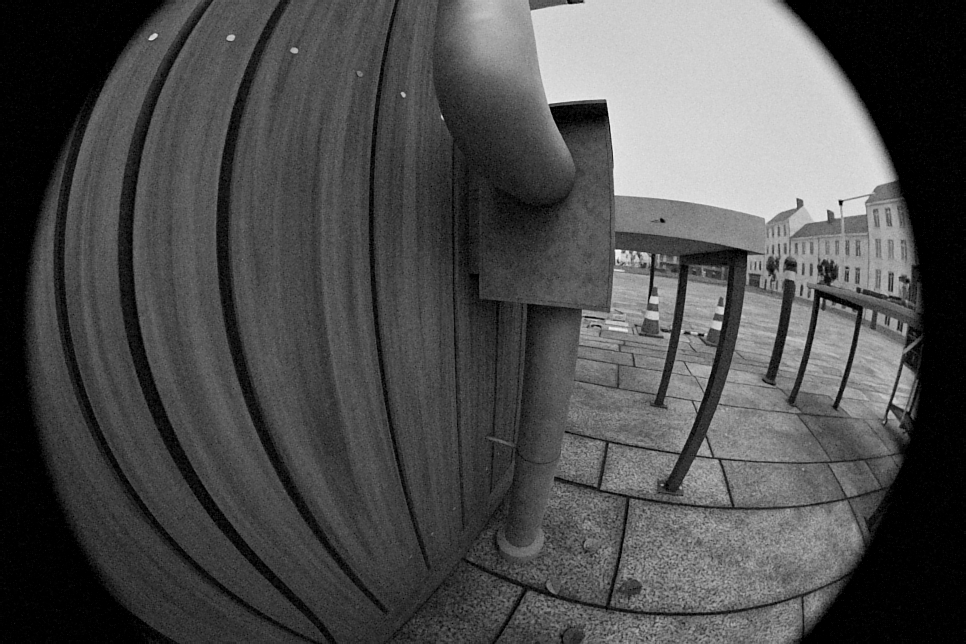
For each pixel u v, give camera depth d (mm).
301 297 157
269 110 94
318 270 165
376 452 236
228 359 113
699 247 511
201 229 85
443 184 270
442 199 274
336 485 192
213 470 96
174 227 69
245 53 53
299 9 58
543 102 126
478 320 387
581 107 188
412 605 315
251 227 115
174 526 54
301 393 163
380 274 218
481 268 316
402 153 209
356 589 201
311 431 171
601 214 229
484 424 461
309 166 138
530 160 157
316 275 165
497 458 557
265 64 72
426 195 251
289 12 54
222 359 109
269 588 106
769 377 1042
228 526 57
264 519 124
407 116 200
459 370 359
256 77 73
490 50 95
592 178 223
